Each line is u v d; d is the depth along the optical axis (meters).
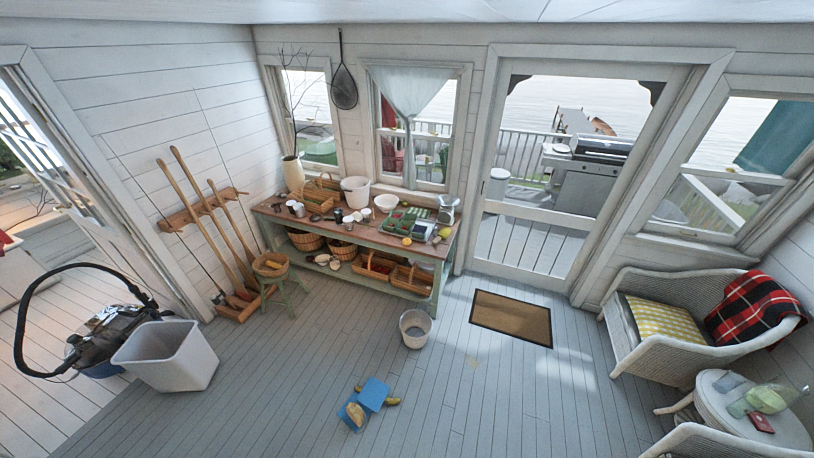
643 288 2.166
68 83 1.378
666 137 1.644
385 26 1.861
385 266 2.672
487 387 1.991
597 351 2.222
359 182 2.599
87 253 3.166
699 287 1.964
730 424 1.336
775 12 0.757
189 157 1.995
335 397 1.931
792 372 1.503
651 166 1.745
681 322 1.899
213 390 1.962
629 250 2.109
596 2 0.589
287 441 1.720
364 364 2.126
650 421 1.818
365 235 2.192
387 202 2.552
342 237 2.303
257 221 2.714
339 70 2.116
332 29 1.996
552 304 2.608
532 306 2.581
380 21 1.611
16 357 1.550
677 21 1.283
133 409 1.858
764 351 1.667
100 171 1.548
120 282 2.803
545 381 2.028
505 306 2.580
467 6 0.707
